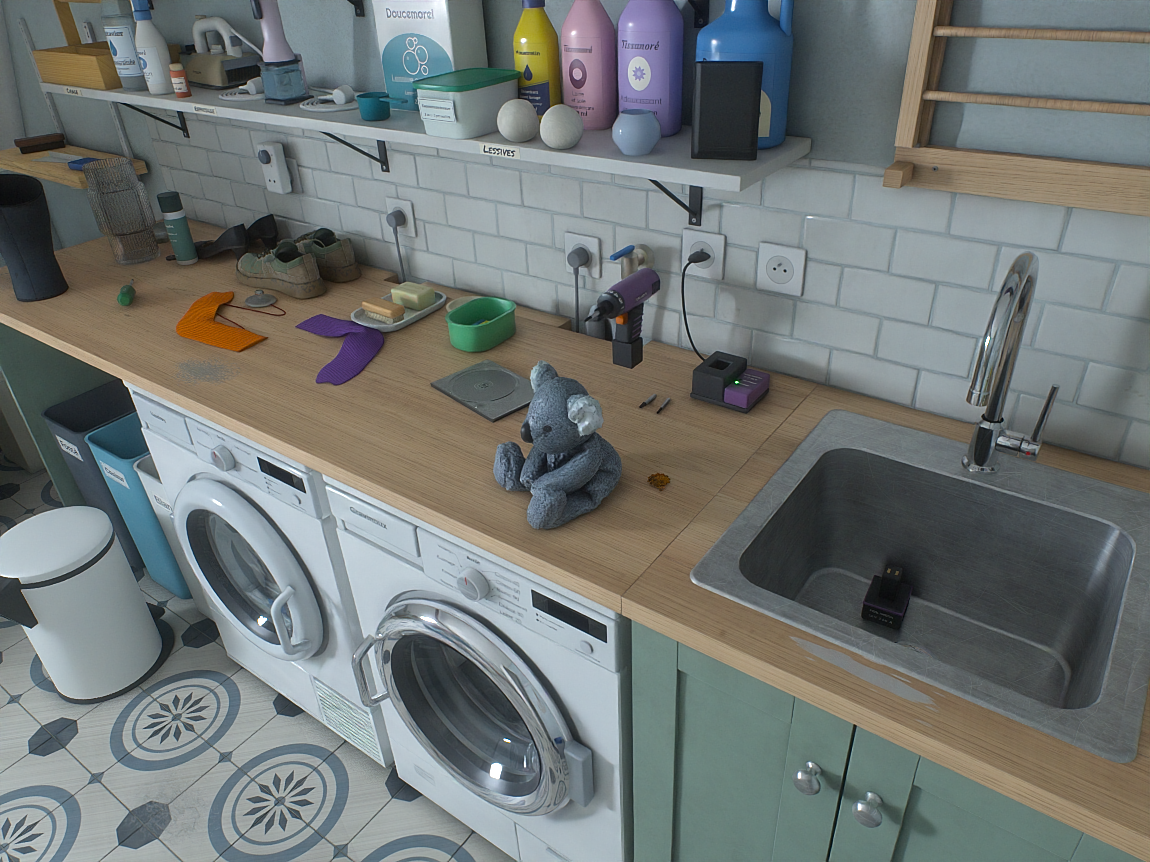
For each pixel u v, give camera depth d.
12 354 2.251
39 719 2.031
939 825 0.929
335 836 1.738
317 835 1.741
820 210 1.328
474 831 1.736
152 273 2.098
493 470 1.244
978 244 1.211
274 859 1.700
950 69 1.132
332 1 1.745
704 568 1.067
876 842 0.993
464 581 1.231
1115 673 0.898
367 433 1.392
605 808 1.344
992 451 1.202
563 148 1.281
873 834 0.989
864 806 0.936
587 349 1.628
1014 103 1.072
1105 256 1.123
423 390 1.513
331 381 1.552
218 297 1.925
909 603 1.335
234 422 1.455
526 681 1.257
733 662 0.966
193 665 2.160
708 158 1.199
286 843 1.728
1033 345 1.232
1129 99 1.032
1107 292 1.143
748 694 1.007
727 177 1.127
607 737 1.242
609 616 1.098
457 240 1.849
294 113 1.630
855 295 1.358
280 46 1.672
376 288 1.948
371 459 1.324
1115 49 1.017
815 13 1.200
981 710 0.868
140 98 1.891
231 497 1.611
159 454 1.790
